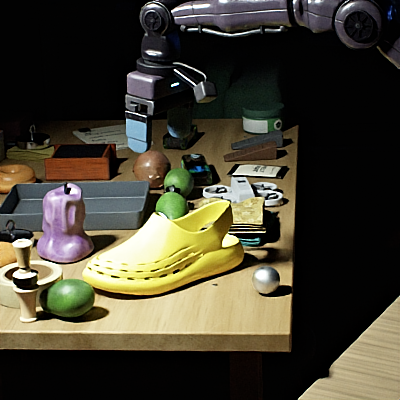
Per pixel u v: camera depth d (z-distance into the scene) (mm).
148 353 3218
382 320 1801
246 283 1761
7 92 5249
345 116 5166
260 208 1977
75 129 2686
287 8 1530
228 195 2129
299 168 4861
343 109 5164
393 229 4110
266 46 5118
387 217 4234
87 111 3479
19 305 1697
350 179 4690
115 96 5252
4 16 4639
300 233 4103
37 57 5180
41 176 2336
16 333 1625
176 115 1724
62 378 2655
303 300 3534
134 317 1654
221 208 1831
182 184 2123
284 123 2607
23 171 2233
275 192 2136
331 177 4725
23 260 1621
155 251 1731
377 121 5160
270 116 2567
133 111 1646
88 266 1732
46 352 3247
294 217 2046
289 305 1676
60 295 1631
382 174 4741
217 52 3177
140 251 1730
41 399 2979
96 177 2291
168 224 1746
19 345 1630
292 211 2075
